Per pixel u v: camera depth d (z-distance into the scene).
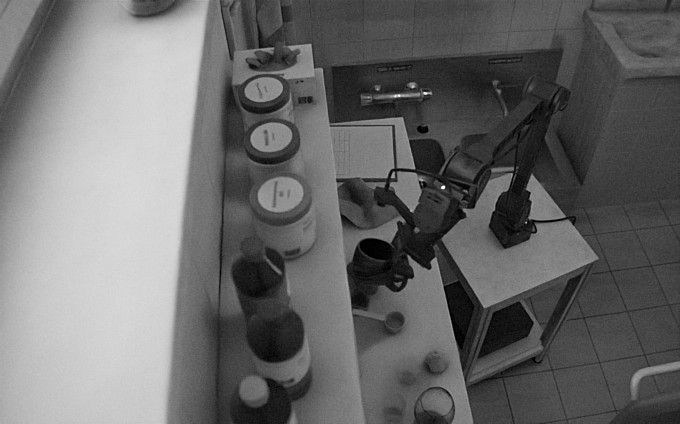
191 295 0.721
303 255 0.942
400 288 1.116
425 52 2.359
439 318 1.356
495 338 1.992
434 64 2.378
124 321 0.456
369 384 1.261
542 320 2.298
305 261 0.934
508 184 1.868
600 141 2.320
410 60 2.354
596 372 2.135
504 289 1.619
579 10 2.244
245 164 1.079
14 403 0.411
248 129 0.983
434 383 1.253
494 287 1.625
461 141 2.548
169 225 0.517
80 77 0.669
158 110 0.620
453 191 1.047
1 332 0.452
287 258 0.929
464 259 1.692
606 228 2.572
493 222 1.730
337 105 2.504
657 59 2.005
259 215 0.867
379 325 1.353
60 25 0.751
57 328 0.453
